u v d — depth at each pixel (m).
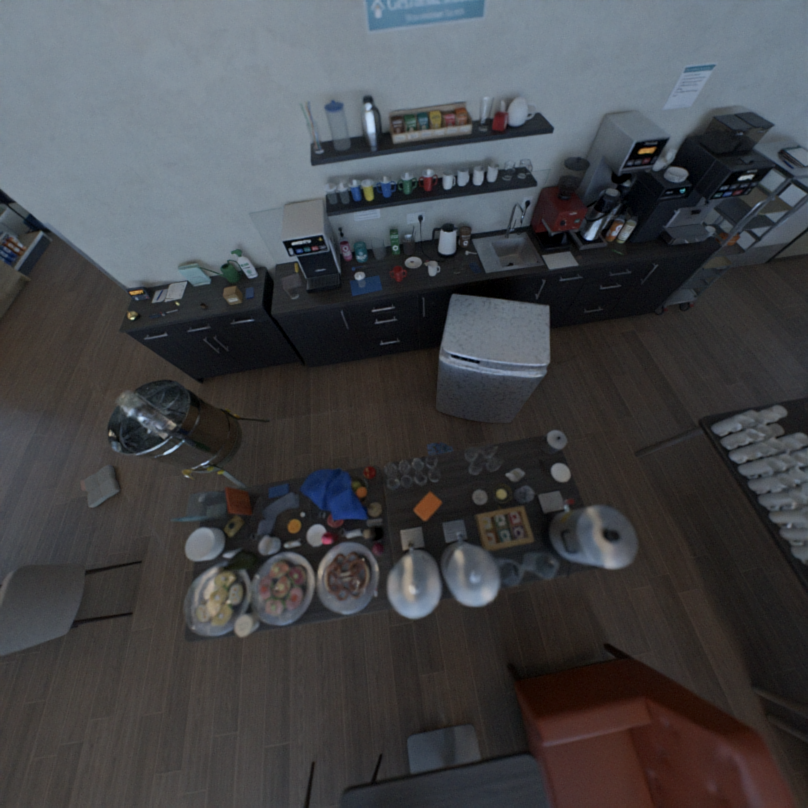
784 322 2.965
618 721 1.271
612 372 2.800
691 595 1.970
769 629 1.858
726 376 2.716
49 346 3.374
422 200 1.917
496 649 1.903
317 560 1.535
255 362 2.837
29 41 1.210
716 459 2.375
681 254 2.262
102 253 2.073
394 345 2.792
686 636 1.871
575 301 2.622
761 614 1.897
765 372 2.713
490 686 1.819
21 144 1.491
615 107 1.786
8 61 1.246
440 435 2.605
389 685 1.849
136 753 1.752
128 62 1.315
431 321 2.563
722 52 1.614
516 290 2.378
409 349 2.892
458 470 1.711
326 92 1.529
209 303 2.248
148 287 2.382
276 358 2.838
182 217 1.959
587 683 1.486
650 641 1.872
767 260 3.339
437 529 1.574
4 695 1.909
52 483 2.590
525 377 1.839
